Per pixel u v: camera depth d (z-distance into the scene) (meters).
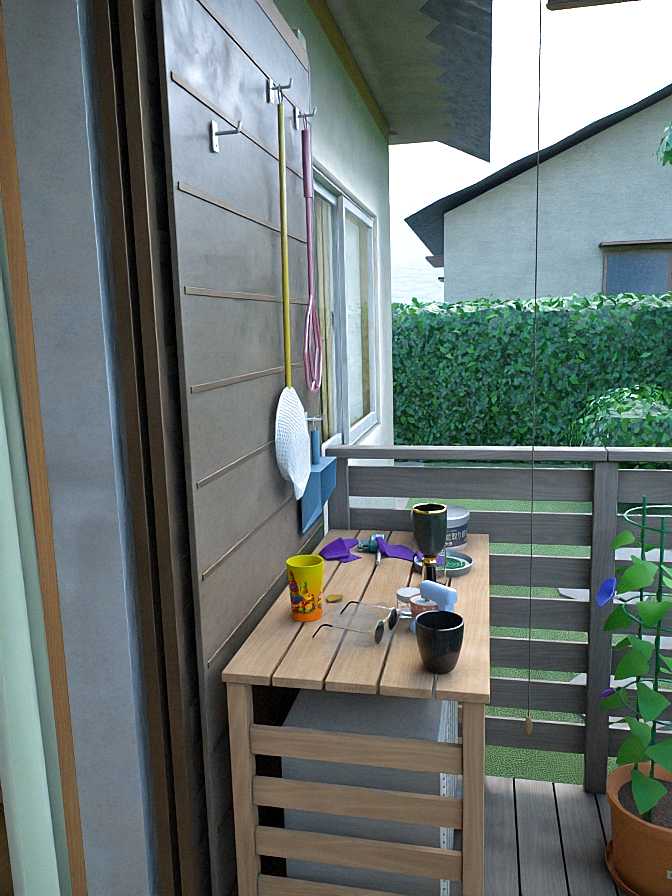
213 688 1.351
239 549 1.488
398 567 1.840
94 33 1.162
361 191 3.605
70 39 1.124
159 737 1.313
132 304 1.189
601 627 2.082
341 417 3.430
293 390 1.805
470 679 1.254
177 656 1.276
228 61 1.408
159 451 1.216
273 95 1.702
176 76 1.167
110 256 1.215
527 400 7.099
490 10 2.643
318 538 2.186
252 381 1.563
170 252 1.236
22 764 1.378
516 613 2.162
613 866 1.877
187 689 1.314
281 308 1.779
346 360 3.378
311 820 1.403
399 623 1.497
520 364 7.018
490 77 3.362
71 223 1.175
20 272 1.210
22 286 1.213
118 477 1.246
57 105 1.147
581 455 2.001
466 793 1.254
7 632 1.343
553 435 7.095
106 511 1.251
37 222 1.188
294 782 1.339
